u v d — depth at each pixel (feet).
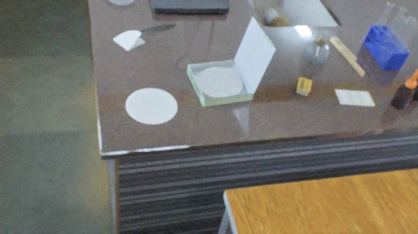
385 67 4.207
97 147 6.684
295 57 4.159
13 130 6.661
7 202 5.792
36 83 7.459
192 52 3.951
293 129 3.440
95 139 6.790
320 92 3.834
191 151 3.255
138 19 4.183
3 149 6.383
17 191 5.931
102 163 6.485
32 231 5.561
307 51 4.265
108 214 5.900
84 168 6.370
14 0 9.080
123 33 3.889
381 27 4.428
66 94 7.388
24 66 7.711
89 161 6.473
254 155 3.510
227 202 3.227
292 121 3.506
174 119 3.305
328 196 3.389
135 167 3.226
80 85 7.599
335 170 4.028
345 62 4.232
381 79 4.123
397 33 4.792
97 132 6.899
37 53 8.015
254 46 3.526
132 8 4.302
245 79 3.665
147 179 3.380
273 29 4.453
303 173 3.924
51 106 7.137
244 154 3.463
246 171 3.659
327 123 3.557
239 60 3.751
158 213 3.803
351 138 3.684
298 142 3.529
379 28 4.432
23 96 7.195
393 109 3.826
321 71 4.063
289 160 3.700
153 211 3.756
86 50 8.309
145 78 3.589
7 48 7.978
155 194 3.566
